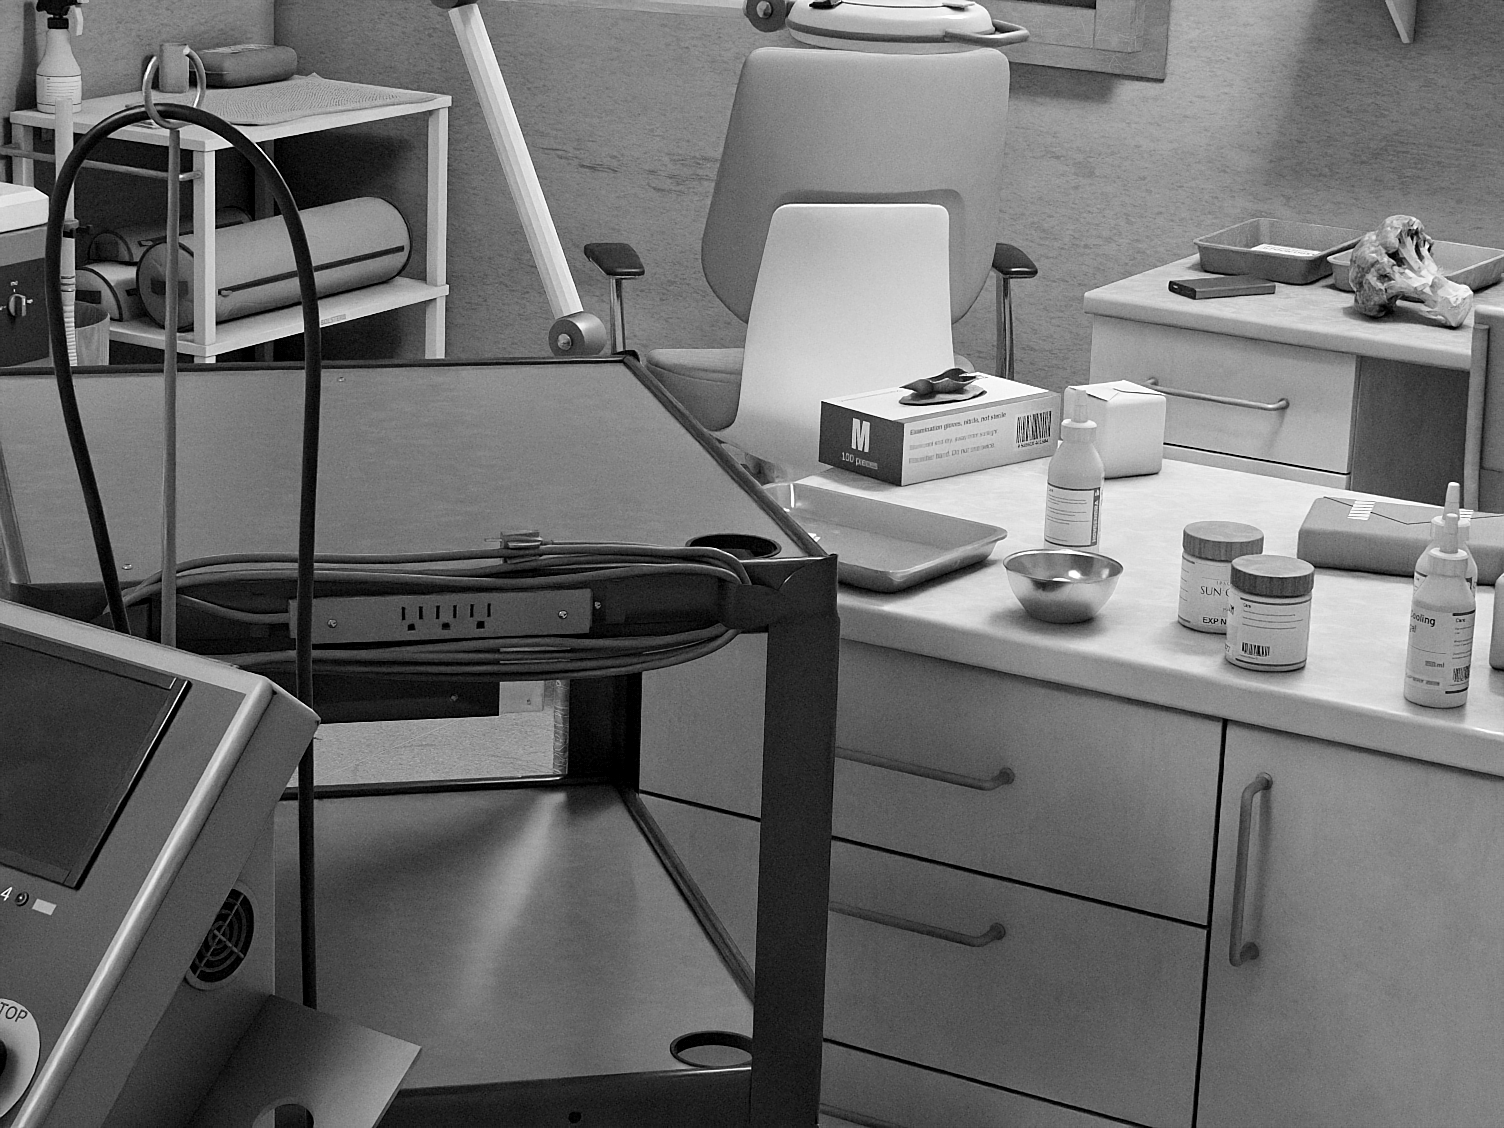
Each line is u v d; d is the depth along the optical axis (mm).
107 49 6092
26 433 2810
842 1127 3513
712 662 3475
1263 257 5207
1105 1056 3341
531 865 3024
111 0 6079
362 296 6200
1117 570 3330
